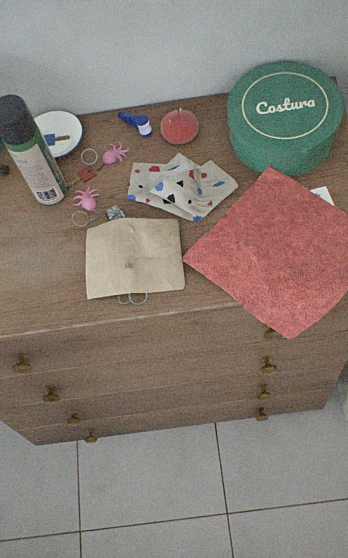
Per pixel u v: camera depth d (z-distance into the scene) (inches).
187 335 42.75
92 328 39.97
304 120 39.81
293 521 63.29
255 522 63.61
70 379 48.39
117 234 39.13
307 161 40.39
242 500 64.68
